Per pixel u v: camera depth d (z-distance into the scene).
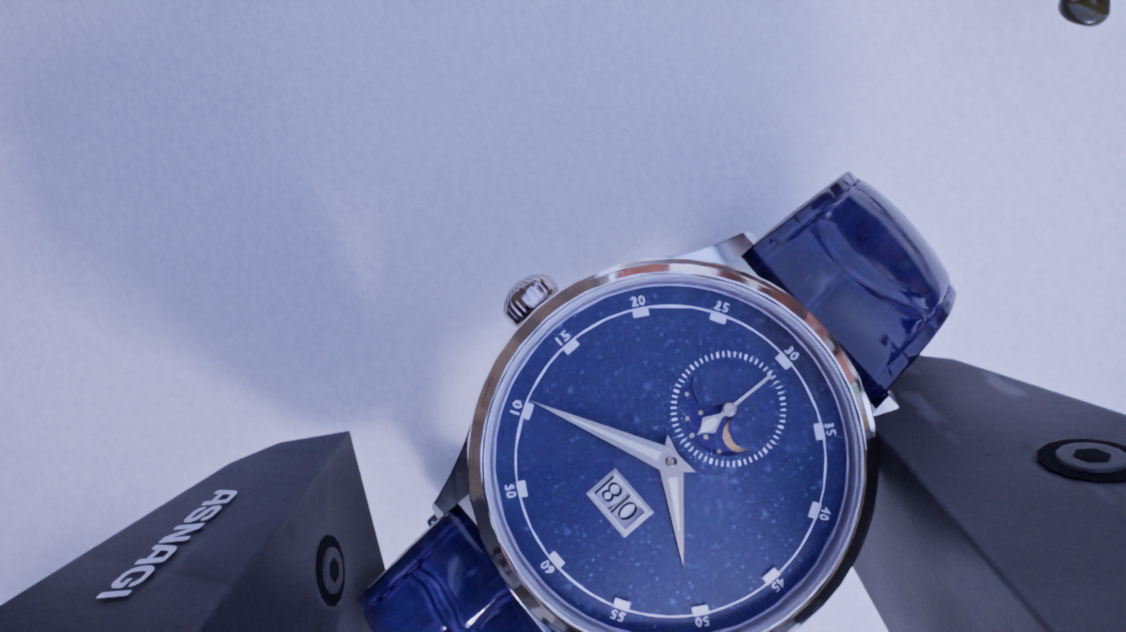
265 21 0.145
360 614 0.104
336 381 0.144
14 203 0.147
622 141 0.141
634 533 0.083
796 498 0.083
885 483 0.082
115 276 0.146
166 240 0.146
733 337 0.084
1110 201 0.137
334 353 0.144
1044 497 0.066
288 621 0.084
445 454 0.143
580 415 0.084
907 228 0.094
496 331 0.142
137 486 0.146
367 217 0.144
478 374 0.143
